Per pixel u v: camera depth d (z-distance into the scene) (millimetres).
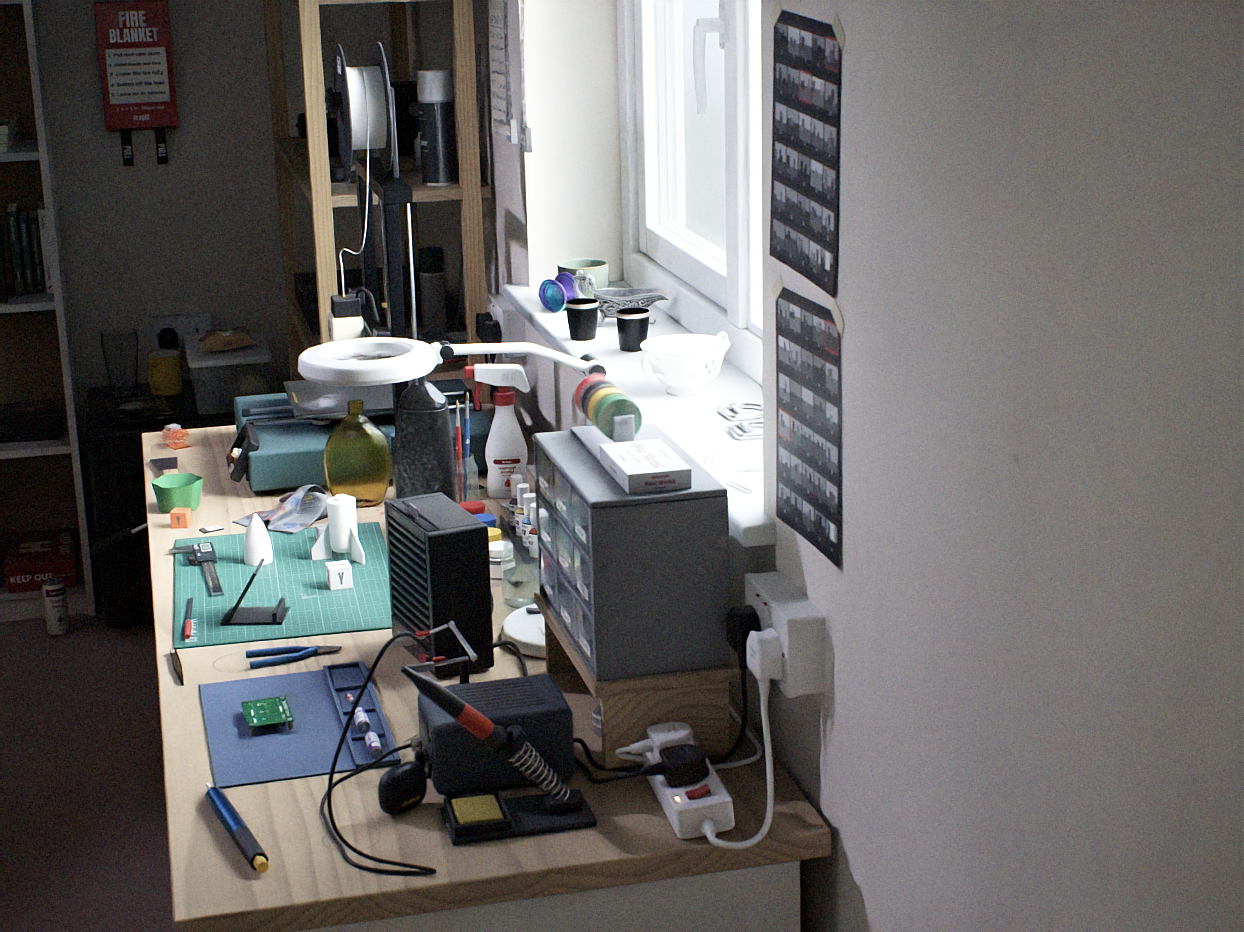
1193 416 1275
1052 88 1426
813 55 1909
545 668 2478
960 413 1642
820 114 1905
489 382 3106
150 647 4675
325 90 4968
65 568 4834
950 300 1641
